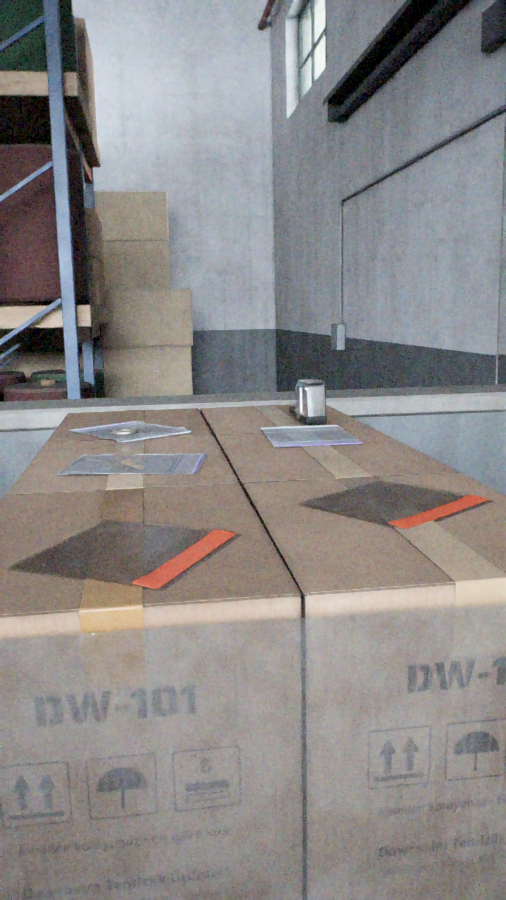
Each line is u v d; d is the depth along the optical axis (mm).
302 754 640
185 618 588
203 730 606
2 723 583
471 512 823
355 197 5495
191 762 610
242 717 609
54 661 579
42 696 583
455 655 626
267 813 629
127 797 608
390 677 623
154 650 589
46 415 1773
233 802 622
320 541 733
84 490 966
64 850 609
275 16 8197
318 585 616
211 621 591
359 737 629
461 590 616
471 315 3622
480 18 3368
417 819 651
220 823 624
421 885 663
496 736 646
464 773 649
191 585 621
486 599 620
